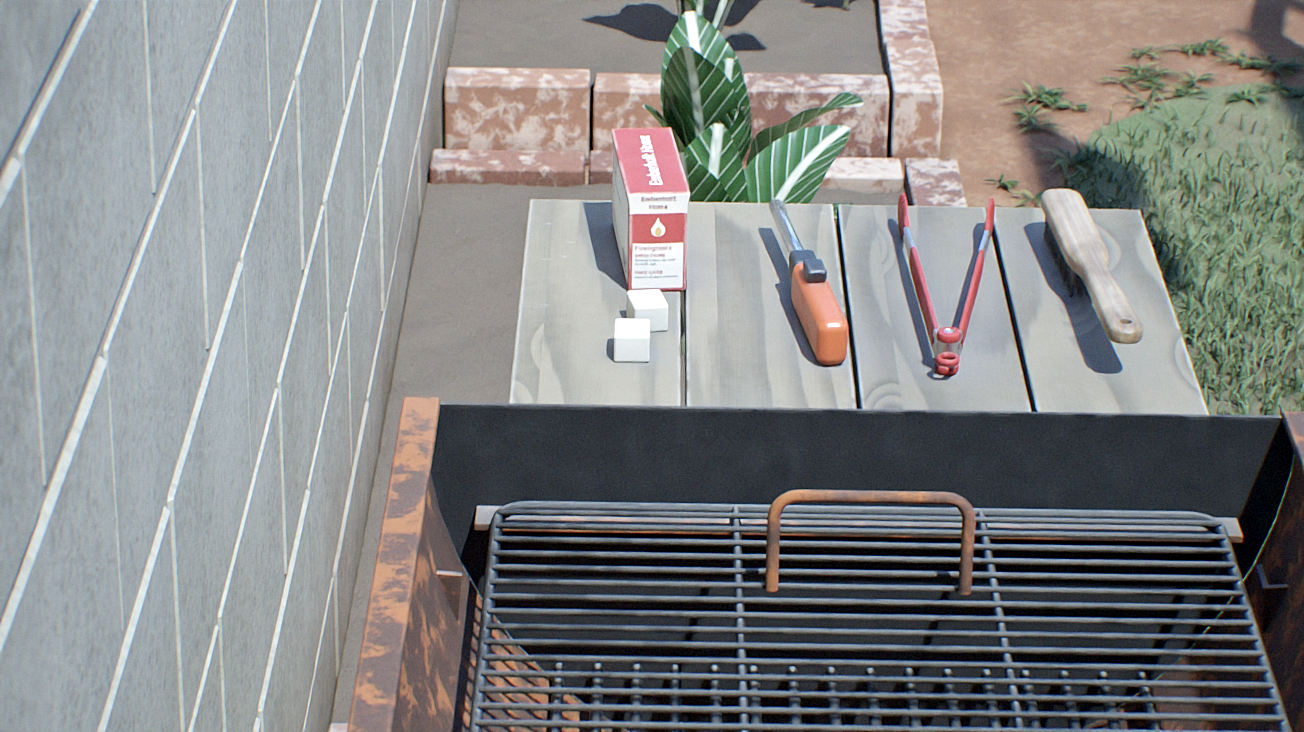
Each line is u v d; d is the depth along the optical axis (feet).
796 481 7.213
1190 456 7.184
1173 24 17.870
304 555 9.783
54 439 5.630
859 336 7.571
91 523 5.988
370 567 11.580
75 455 5.808
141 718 6.638
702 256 7.976
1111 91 16.903
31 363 5.378
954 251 8.032
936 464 7.194
